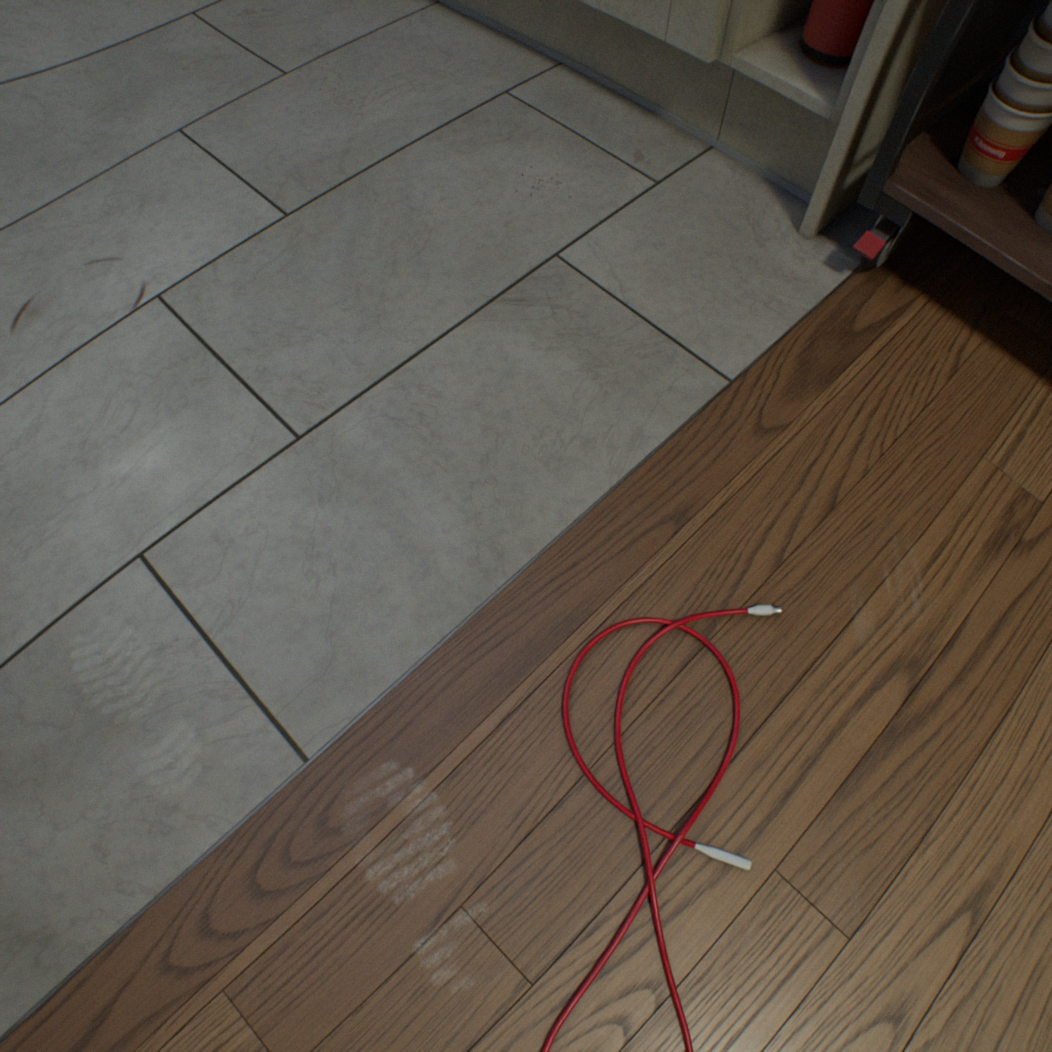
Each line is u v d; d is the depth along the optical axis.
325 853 0.607
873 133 0.852
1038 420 0.821
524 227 0.947
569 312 0.881
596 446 0.794
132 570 0.721
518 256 0.923
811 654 0.691
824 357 0.855
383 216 0.953
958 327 0.883
